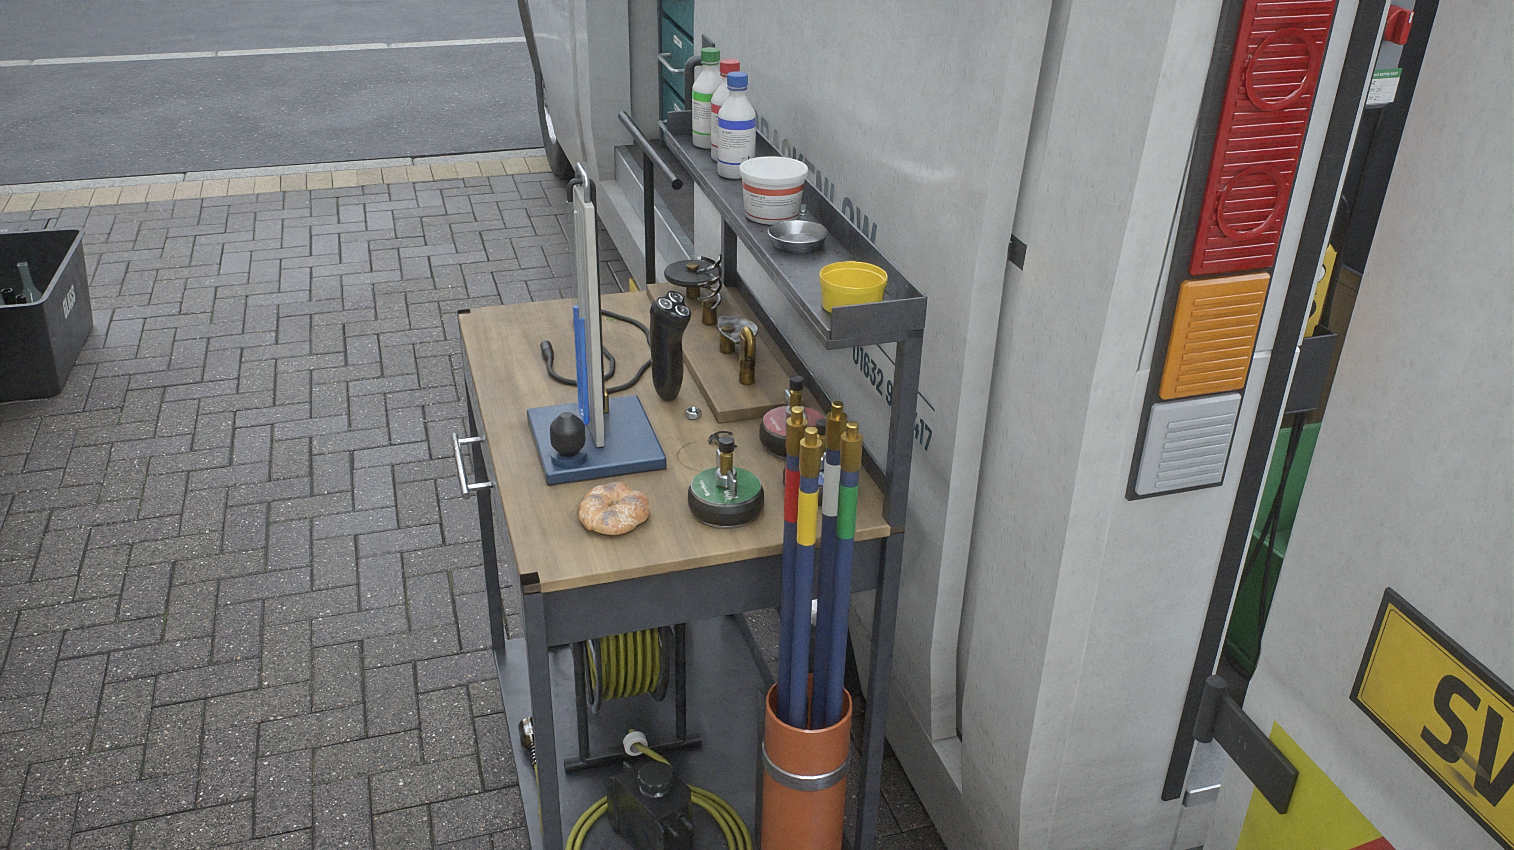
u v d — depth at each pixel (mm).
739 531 1559
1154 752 1514
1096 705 1440
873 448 1805
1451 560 1046
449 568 2905
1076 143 1202
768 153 1925
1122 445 1261
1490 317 987
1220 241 1150
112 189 5023
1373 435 1113
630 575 1495
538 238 4677
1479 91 962
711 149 1957
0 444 3330
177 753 2382
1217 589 1398
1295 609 1243
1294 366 1277
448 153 5512
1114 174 1146
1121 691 1441
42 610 2739
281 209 4876
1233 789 1380
